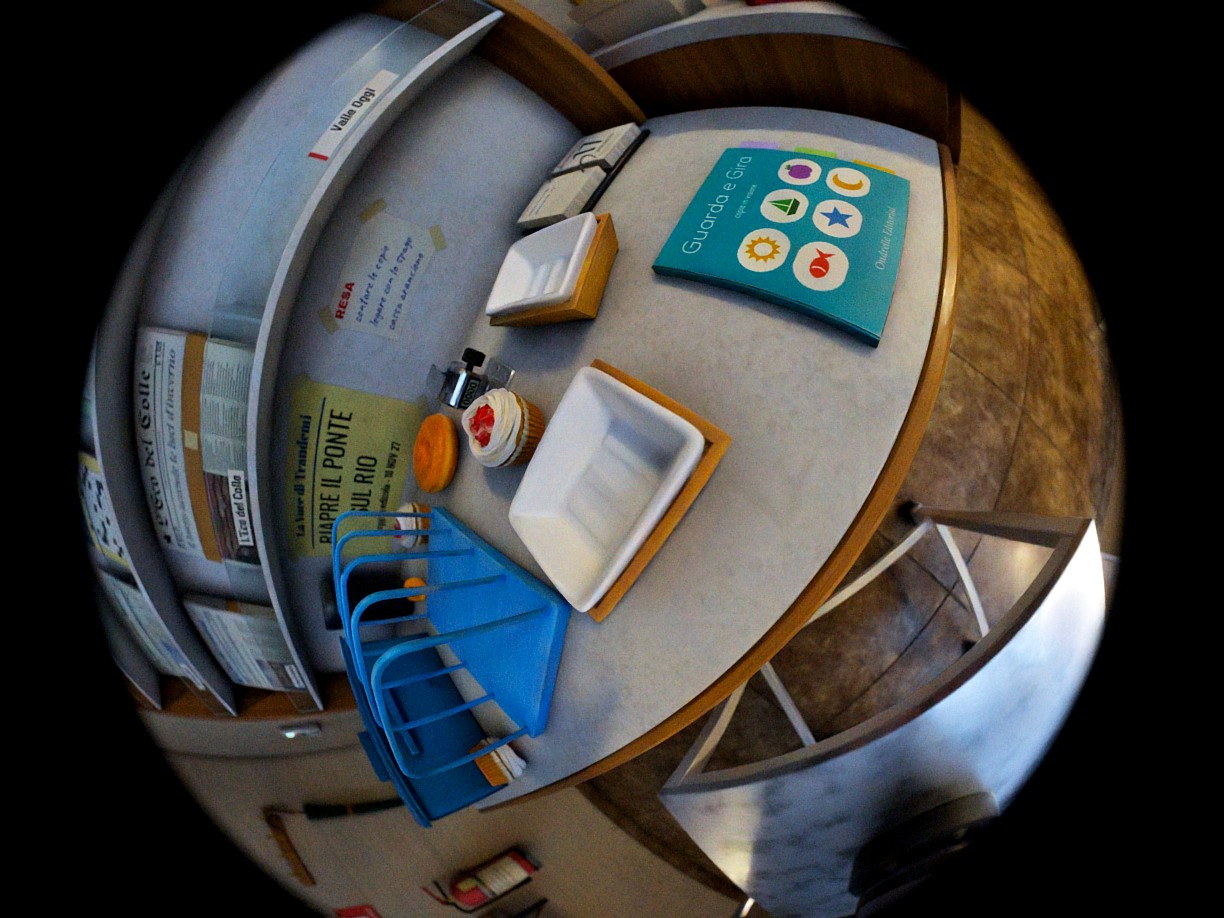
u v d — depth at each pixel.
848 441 0.118
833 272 0.110
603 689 0.193
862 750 0.116
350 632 0.177
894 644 0.495
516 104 0.177
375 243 0.213
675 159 0.184
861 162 0.078
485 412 0.223
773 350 0.143
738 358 0.156
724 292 0.161
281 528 0.278
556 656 0.213
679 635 0.164
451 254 0.287
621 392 0.144
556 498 0.196
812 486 0.129
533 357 0.270
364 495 0.375
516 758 0.236
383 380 0.320
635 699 0.176
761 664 0.132
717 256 0.154
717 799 0.182
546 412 0.250
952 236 0.053
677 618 0.167
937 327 0.079
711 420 0.165
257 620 0.226
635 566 0.147
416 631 0.447
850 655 0.579
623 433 0.174
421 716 0.270
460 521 0.332
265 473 0.210
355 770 0.552
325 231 0.160
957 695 0.072
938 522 0.353
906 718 0.103
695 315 0.173
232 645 0.187
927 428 0.505
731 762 0.713
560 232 0.202
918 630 0.453
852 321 0.107
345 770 0.517
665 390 0.184
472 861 0.418
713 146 0.158
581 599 0.152
